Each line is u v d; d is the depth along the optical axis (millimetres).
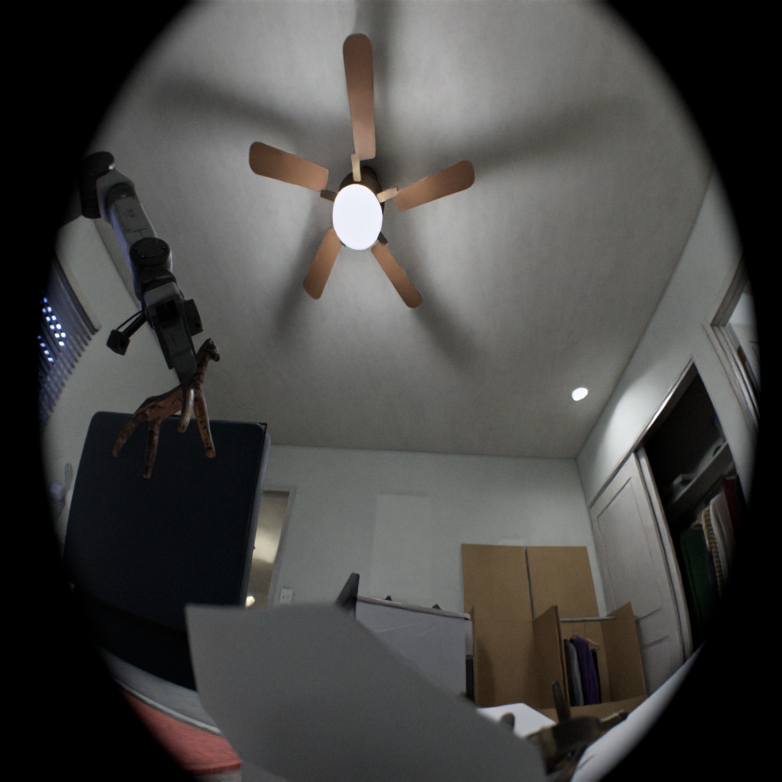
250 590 9200
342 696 78
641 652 2173
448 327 2512
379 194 1651
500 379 2834
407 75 1517
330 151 1773
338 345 2717
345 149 1763
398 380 2937
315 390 3112
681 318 1963
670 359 2078
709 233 1657
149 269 489
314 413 3348
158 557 743
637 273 2073
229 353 2871
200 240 2164
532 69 1444
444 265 2181
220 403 3365
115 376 2377
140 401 2655
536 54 1401
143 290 478
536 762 69
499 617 2737
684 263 1914
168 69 1480
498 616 2742
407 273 2240
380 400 3137
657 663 1958
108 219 578
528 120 1594
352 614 1359
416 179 1844
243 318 2599
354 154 1534
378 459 3641
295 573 3041
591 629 2613
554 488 3371
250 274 2327
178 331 451
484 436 3389
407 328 2548
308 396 3178
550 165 1722
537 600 2788
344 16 1368
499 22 1337
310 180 1630
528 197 1850
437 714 72
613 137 1581
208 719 488
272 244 2165
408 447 3627
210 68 1501
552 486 3383
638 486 2418
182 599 708
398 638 1350
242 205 1996
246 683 93
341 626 72
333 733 87
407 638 1362
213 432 854
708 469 2107
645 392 2360
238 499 787
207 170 1854
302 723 91
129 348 2517
